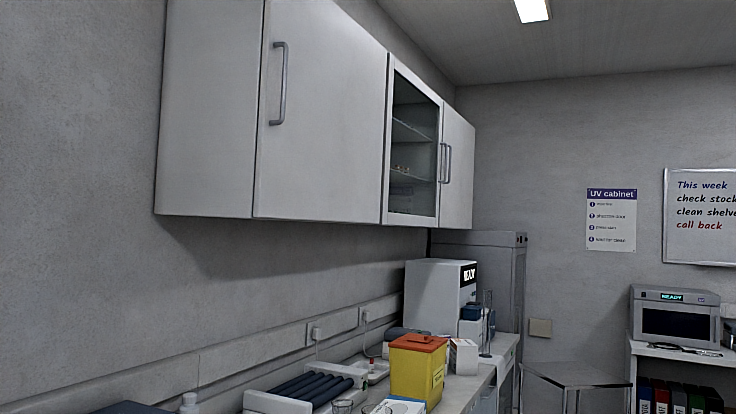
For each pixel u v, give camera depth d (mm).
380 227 2546
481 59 3184
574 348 3351
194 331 1375
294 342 1746
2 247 926
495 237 3054
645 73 3273
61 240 1027
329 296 2072
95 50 1086
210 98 1169
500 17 2547
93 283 1095
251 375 1610
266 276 1670
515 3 2358
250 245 1589
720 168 3059
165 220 1273
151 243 1235
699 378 3050
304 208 1264
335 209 1414
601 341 3286
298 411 1351
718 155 3078
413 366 1588
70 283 1047
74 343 1058
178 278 1317
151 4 1218
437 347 1628
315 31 1293
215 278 1446
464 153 2771
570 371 2503
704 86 3131
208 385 1430
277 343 1652
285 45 1113
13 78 936
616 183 3305
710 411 2732
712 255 3050
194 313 1373
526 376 3468
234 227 1517
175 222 1303
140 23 1190
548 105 3516
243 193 1112
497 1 2371
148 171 1221
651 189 3218
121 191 1153
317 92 1309
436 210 2311
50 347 1012
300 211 1247
